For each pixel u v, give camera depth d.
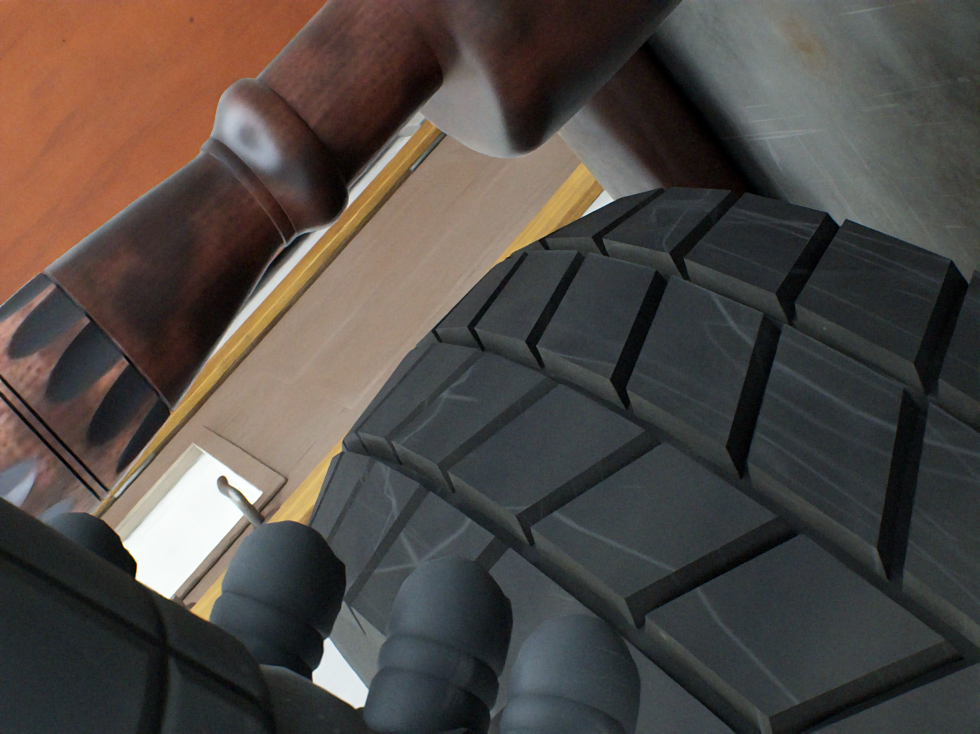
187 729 0.087
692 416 0.264
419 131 3.280
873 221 0.496
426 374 0.337
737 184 0.536
